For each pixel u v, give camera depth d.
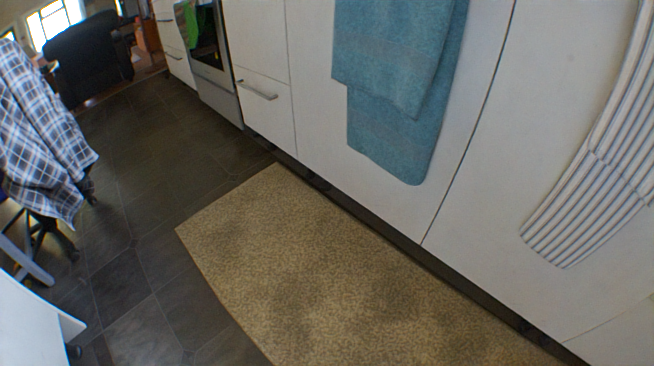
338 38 0.415
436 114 0.392
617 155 0.181
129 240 0.806
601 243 0.250
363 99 0.494
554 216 0.305
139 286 0.682
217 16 0.767
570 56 0.208
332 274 0.762
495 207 0.422
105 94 2.006
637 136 0.152
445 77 0.343
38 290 0.555
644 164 0.154
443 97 0.368
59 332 0.374
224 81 1.016
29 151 0.408
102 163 1.147
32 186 0.453
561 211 0.292
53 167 0.518
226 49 0.878
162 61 2.599
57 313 0.415
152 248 0.793
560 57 0.220
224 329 0.625
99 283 0.658
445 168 0.467
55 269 0.648
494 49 0.284
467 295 0.705
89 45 1.505
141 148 1.236
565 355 0.502
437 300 0.695
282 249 0.821
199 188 1.017
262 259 0.791
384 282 0.743
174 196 0.980
